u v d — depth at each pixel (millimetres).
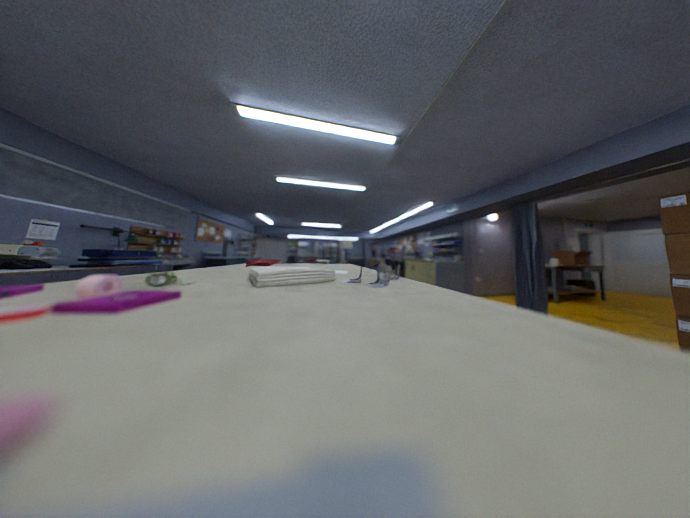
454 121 1237
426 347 190
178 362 156
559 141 1423
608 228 4247
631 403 120
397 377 142
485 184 2267
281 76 949
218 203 3346
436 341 205
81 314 270
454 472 80
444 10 684
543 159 1681
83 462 81
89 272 1321
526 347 195
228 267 1301
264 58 864
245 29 754
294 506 65
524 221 2141
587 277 4538
